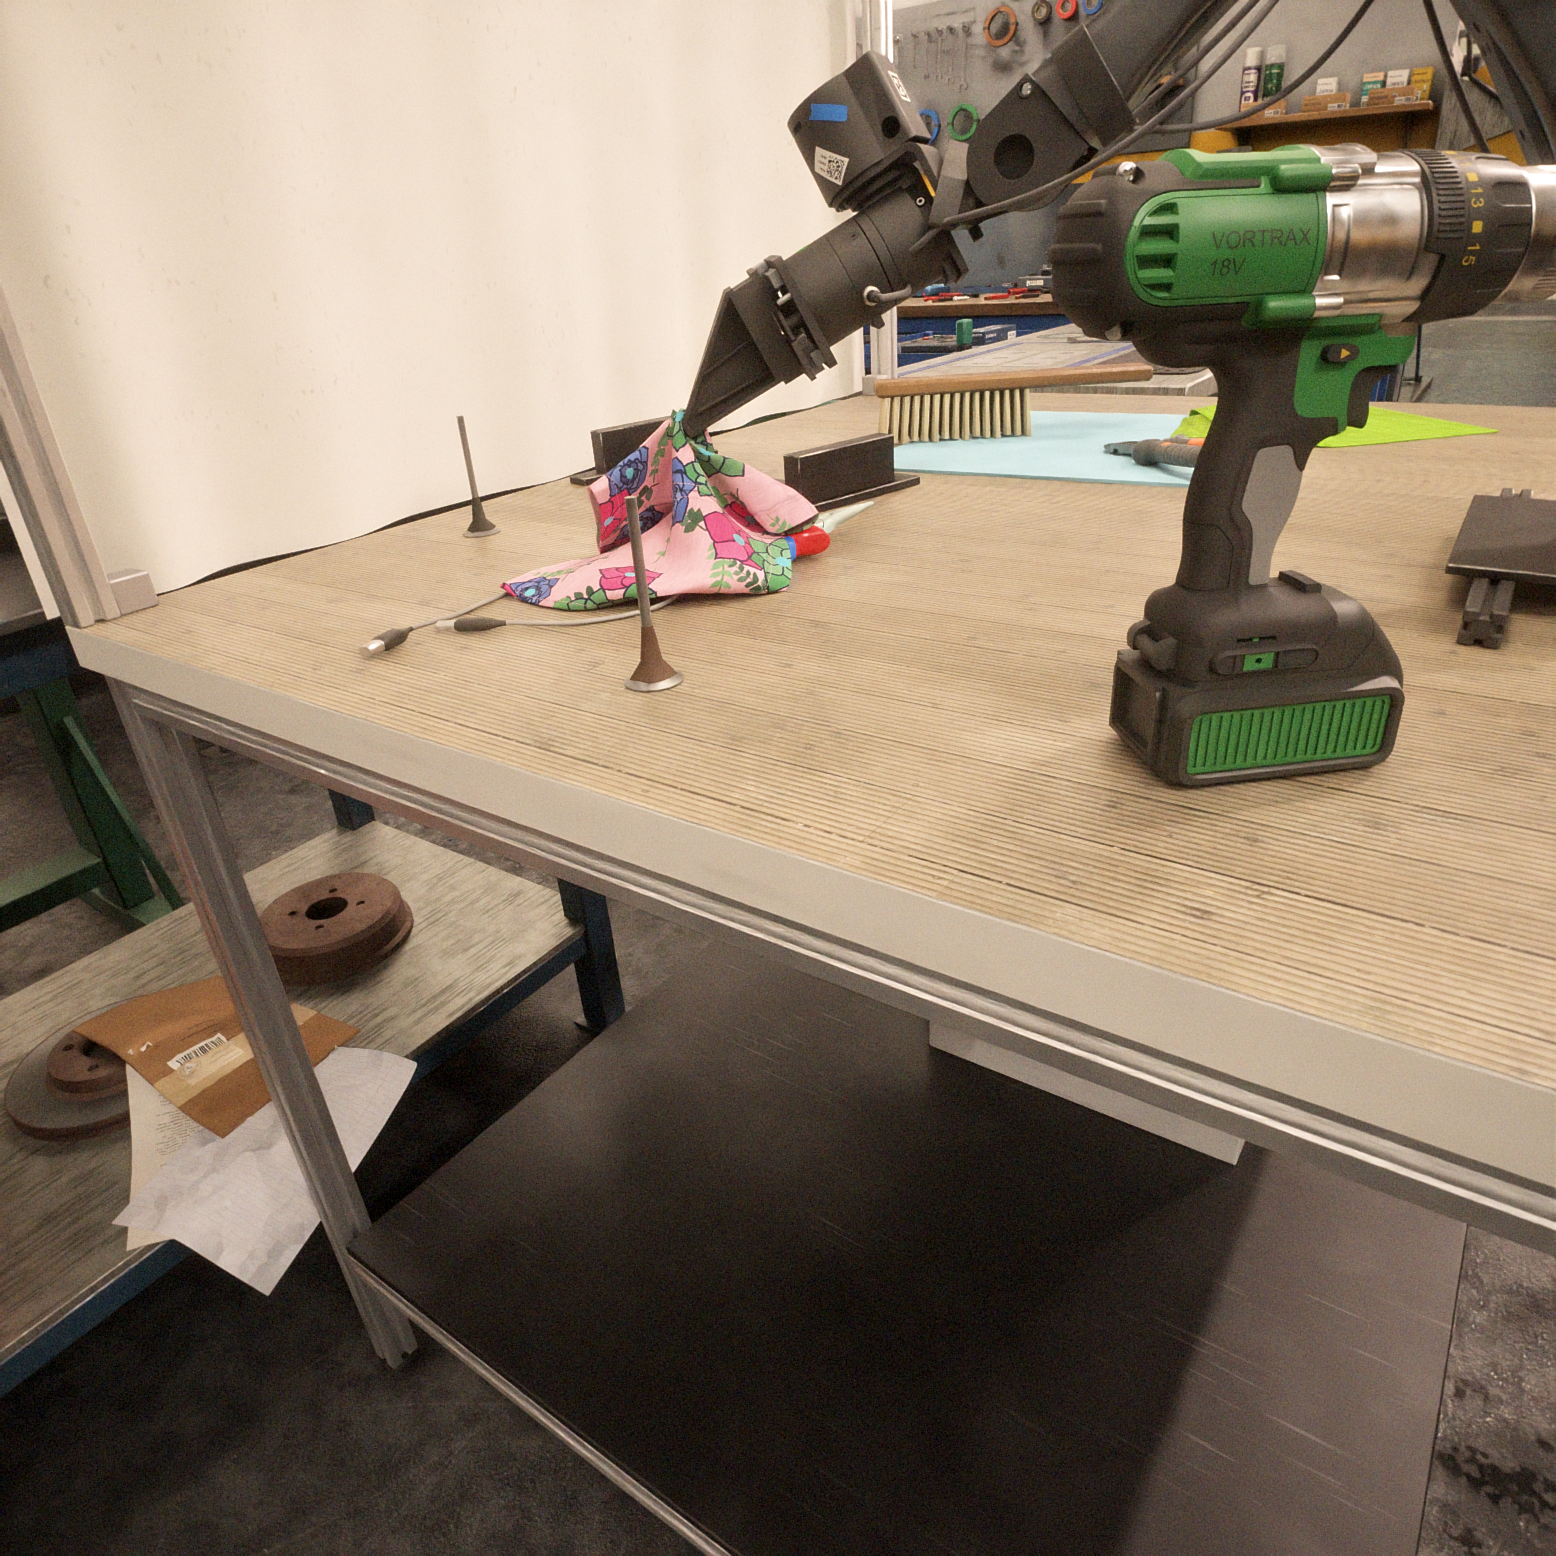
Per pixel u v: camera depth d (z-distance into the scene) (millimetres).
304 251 838
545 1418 903
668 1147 1131
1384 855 366
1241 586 398
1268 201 324
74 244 708
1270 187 325
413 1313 1004
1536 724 448
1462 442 986
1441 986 302
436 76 914
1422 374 7029
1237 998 309
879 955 405
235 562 872
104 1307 1051
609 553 744
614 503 708
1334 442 1015
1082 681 524
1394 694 404
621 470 698
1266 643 395
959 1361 891
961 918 359
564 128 1033
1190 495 392
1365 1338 880
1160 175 324
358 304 903
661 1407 872
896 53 3785
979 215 603
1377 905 340
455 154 945
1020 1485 796
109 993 1475
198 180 772
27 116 670
